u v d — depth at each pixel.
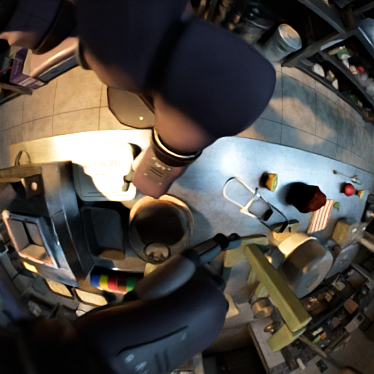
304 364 1.020
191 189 0.410
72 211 0.338
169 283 0.076
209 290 0.079
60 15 0.091
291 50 0.773
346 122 1.313
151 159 0.183
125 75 0.063
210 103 0.076
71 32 0.147
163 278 0.078
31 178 0.190
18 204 0.223
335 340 1.167
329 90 1.162
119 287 0.408
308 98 1.184
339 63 0.648
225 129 0.097
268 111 1.200
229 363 2.484
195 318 0.063
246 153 0.399
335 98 1.198
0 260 1.292
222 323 0.076
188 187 0.408
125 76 0.064
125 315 0.051
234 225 0.461
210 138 0.118
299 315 0.186
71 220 0.330
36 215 0.242
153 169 0.189
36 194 0.206
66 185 0.312
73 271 0.302
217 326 0.071
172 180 0.205
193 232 0.450
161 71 0.066
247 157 0.403
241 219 0.458
